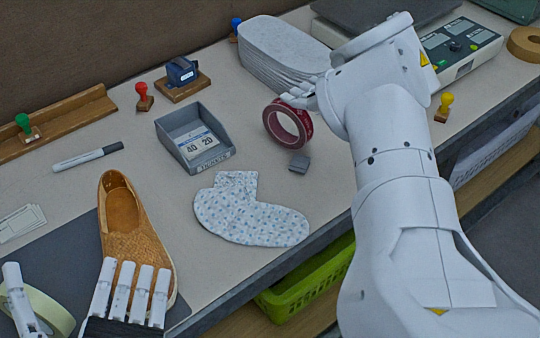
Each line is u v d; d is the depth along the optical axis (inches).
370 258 15.30
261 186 34.94
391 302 13.31
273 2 50.24
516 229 69.33
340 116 19.63
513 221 70.30
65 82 40.64
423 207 15.78
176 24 44.30
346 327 15.46
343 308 15.84
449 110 39.34
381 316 13.61
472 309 13.70
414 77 19.04
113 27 40.48
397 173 16.60
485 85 42.54
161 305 20.14
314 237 31.94
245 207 32.00
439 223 15.69
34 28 36.32
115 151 37.42
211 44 47.32
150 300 27.09
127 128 39.27
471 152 68.62
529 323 13.39
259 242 31.36
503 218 70.69
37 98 39.85
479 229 69.44
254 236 31.69
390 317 13.19
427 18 43.06
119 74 43.59
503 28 48.85
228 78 43.56
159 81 42.25
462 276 15.30
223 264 30.62
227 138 36.83
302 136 35.34
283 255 31.04
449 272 15.19
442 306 14.51
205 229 32.45
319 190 34.62
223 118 39.93
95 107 40.38
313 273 47.12
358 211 17.20
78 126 39.08
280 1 50.78
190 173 35.34
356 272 15.84
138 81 43.46
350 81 19.12
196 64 42.03
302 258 32.38
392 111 17.70
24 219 32.98
